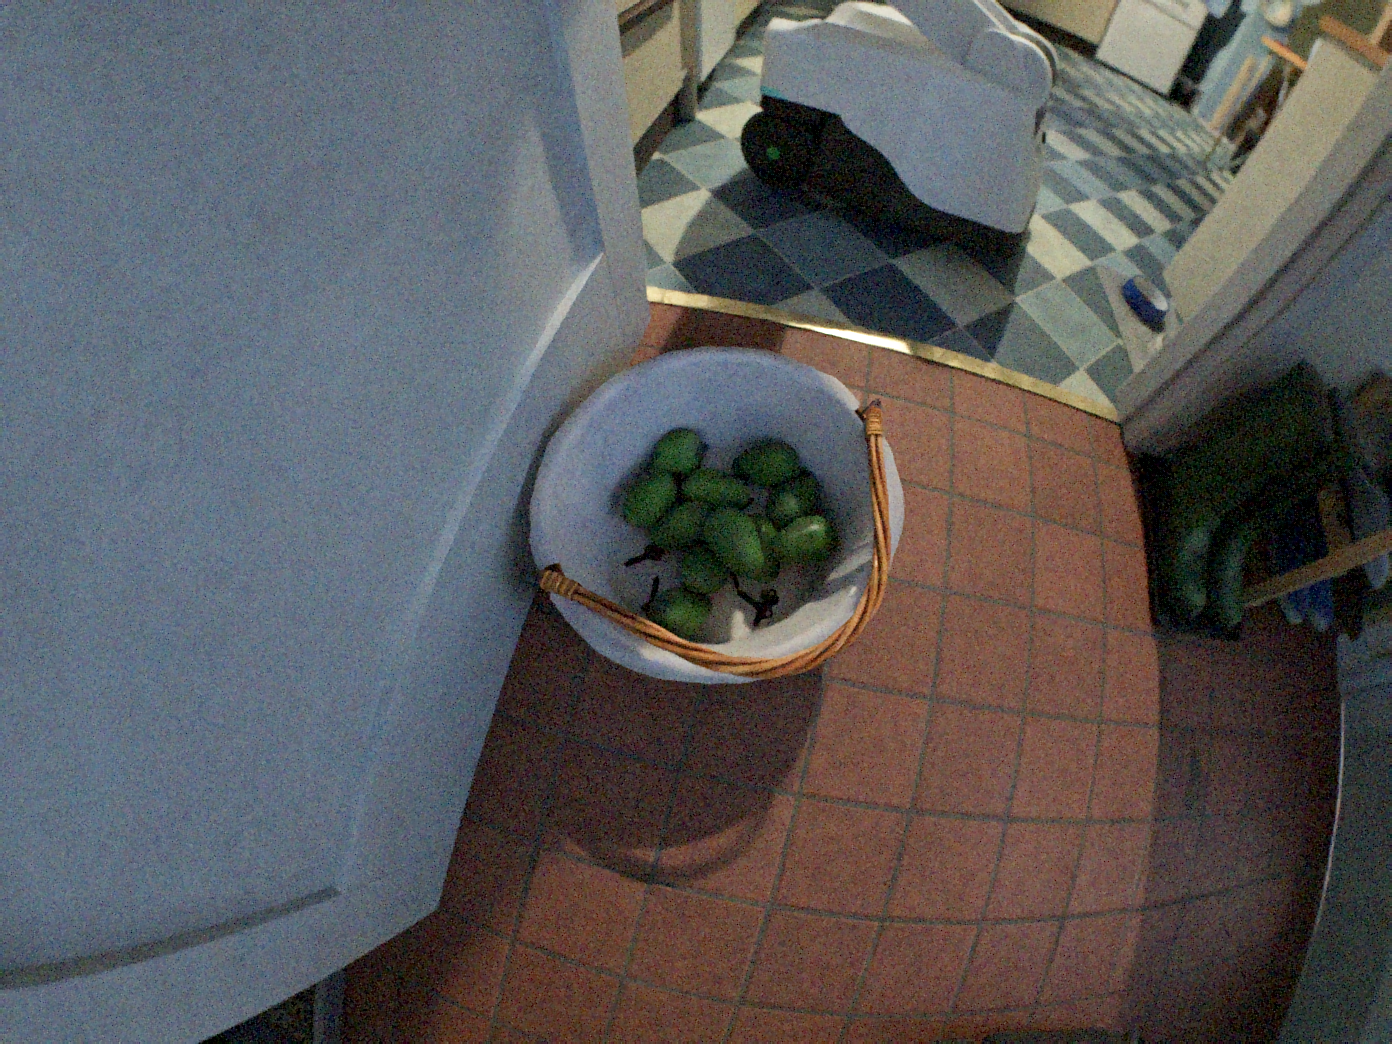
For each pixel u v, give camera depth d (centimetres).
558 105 36.2
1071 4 170.0
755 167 93.6
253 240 16.1
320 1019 31.3
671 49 78.5
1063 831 49.3
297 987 21.2
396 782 37.5
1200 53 156.4
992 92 56.2
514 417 46.9
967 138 64.6
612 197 51.5
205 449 17.2
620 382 55.0
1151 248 97.7
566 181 43.2
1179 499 60.1
